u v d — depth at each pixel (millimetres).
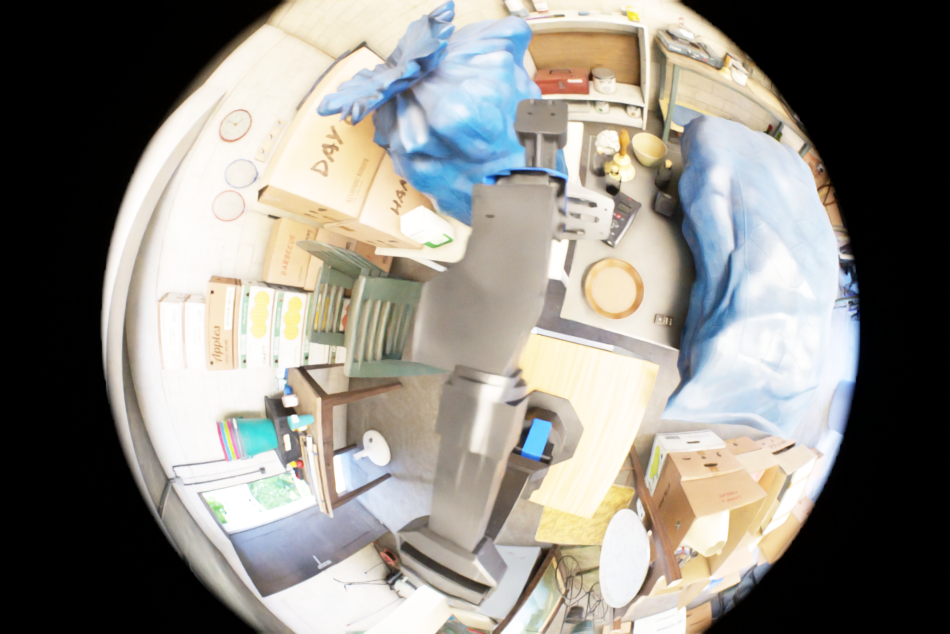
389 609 1431
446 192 459
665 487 629
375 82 199
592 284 504
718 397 253
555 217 109
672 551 248
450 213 546
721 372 238
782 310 137
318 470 1077
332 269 1058
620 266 469
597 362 469
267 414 1170
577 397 485
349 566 1621
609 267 485
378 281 865
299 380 1161
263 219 1007
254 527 912
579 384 485
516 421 114
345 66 251
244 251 951
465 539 115
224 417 909
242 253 941
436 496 127
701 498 375
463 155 337
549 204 103
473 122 250
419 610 617
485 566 105
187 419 563
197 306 554
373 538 1694
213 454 736
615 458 430
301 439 1165
